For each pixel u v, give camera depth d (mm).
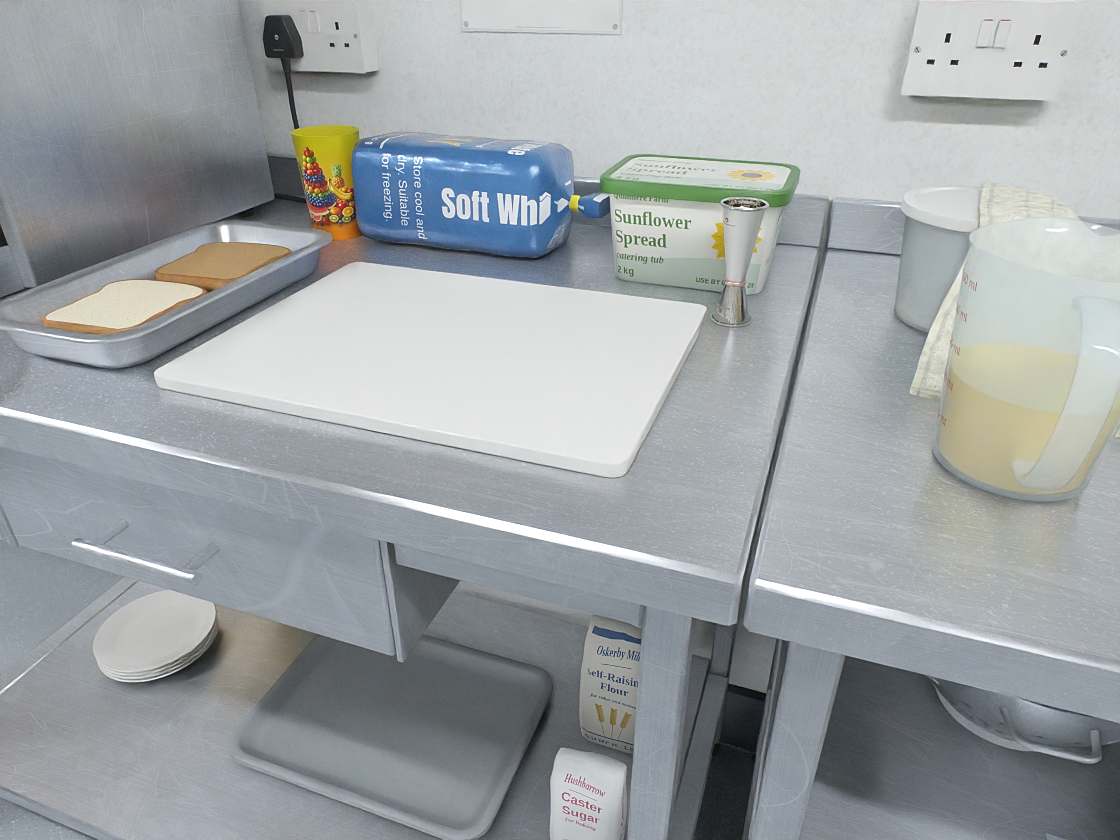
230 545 632
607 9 909
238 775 1112
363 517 515
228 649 1318
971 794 700
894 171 888
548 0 927
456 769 1108
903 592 422
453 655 1280
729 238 700
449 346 672
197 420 587
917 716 773
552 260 906
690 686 1245
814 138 900
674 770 577
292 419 588
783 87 886
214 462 543
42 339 659
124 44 831
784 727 514
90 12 789
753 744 1378
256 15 1068
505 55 977
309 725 1173
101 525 685
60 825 1259
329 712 1194
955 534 465
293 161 1138
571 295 775
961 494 500
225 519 618
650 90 937
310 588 623
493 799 1049
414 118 1059
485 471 526
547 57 960
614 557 456
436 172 877
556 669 1277
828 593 422
